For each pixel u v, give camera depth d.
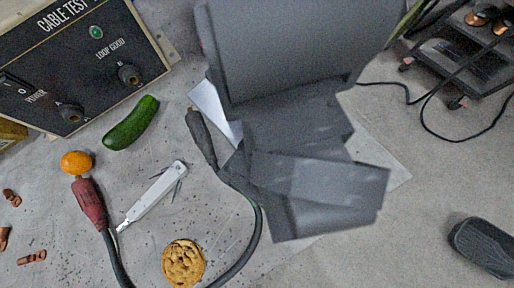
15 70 0.296
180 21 0.500
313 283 1.024
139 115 0.389
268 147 0.098
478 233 0.964
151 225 0.362
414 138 1.138
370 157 0.330
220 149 0.381
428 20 1.334
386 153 0.327
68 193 0.412
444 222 1.001
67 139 0.454
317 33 0.067
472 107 1.132
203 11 0.076
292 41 0.068
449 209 1.013
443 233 0.989
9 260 0.391
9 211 0.425
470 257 0.886
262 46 0.068
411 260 0.981
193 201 0.361
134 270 0.344
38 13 0.260
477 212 0.990
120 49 0.353
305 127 0.099
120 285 0.328
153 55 0.396
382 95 1.242
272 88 0.087
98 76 0.371
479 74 1.028
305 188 0.083
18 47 0.277
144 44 0.368
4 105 0.326
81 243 0.375
